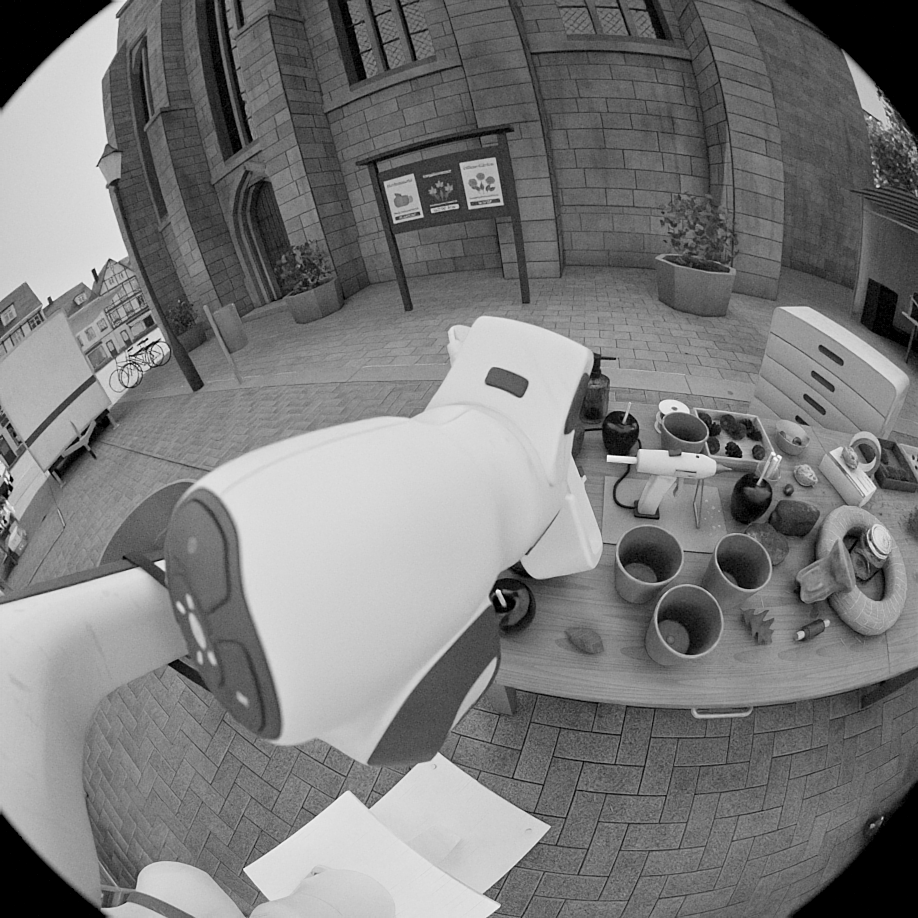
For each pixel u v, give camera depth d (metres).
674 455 0.492
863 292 2.432
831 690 0.225
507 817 0.700
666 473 0.505
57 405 3.288
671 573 0.437
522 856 0.574
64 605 0.071
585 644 0.450
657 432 0.756
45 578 1.878
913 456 0.354
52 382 3.117
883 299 1.952
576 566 0.224
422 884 0.253
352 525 0.074
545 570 0.237
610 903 0.337
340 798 0.388
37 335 2.611
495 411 0.161
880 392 0.621
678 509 0.584
